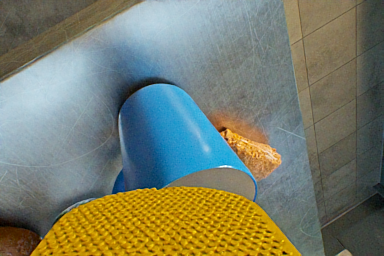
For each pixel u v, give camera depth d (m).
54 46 0.236
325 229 2.769
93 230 0.137
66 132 0.273
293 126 0.389
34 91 0.243
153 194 0.179
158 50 0.264
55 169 0.290
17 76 0.232
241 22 0.279
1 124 0.248
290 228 0.539
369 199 2.803
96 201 0.170
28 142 0.265
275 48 0.310
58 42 0.238
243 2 0.269
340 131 2.075
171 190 0.184
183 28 0.261
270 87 0.337
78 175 0.304
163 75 0.278
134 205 0.162
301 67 1.617
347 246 2.563
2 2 0.803
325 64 1.672
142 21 0.245
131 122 0.245
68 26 0.252
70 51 0.237
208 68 0.293
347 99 1.913
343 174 2.414
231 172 0.252
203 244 0.120
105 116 0.279
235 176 0.247
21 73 0.232
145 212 0.154
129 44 0.251
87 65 0.248
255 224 0.137
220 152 0.206
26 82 0.237
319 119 1.917
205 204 0.161
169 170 0.192
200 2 0.255
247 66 0.309
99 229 0.136
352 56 1.718
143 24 0.247
